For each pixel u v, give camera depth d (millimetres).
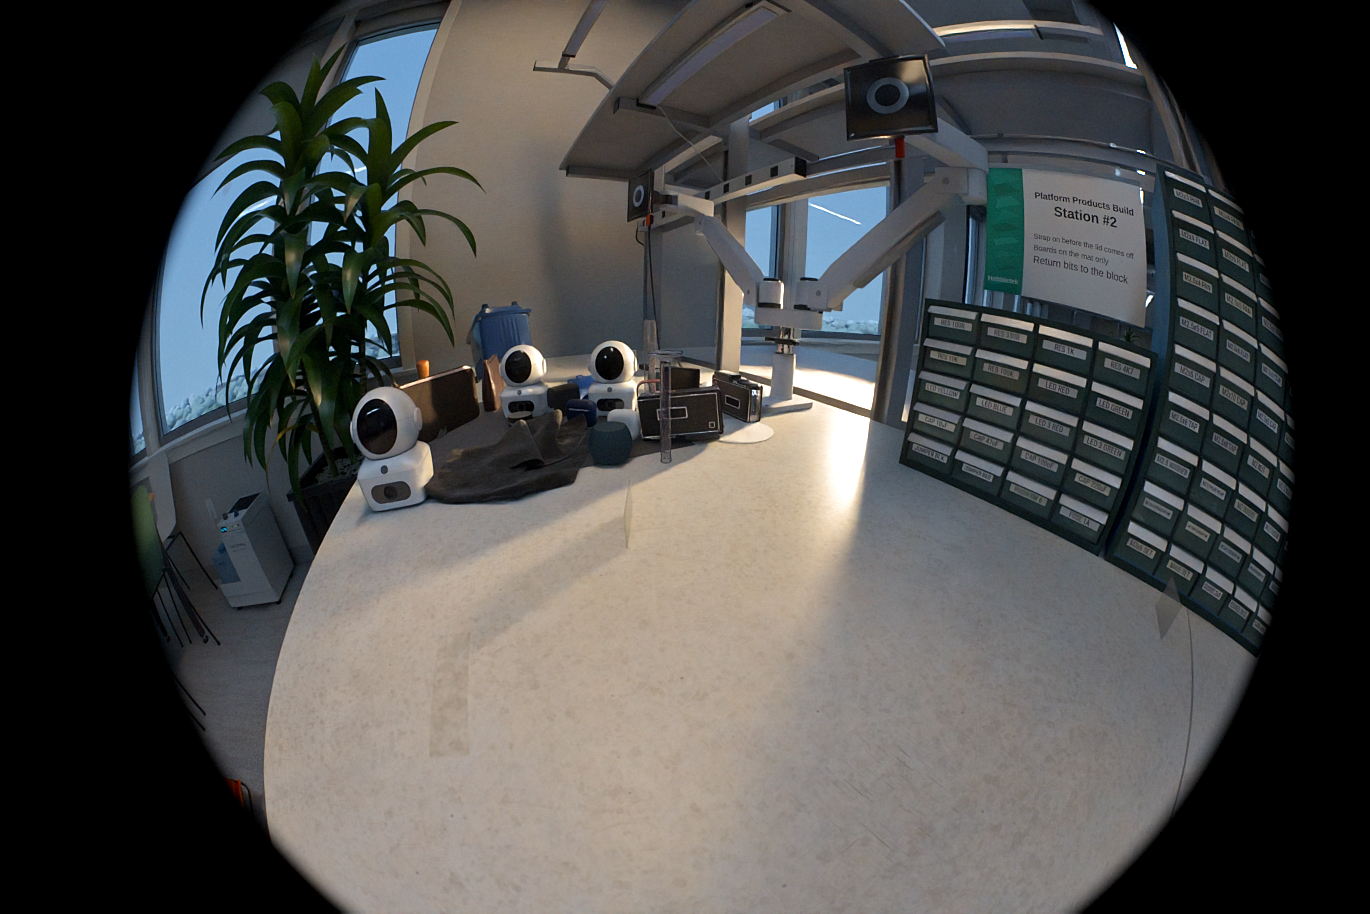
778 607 253
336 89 325
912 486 439
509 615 226
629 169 1229
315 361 606
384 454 306
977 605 239
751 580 280
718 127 819
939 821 99
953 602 246
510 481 386
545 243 1451
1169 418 180
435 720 138
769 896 80
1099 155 209
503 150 1163
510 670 184
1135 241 222
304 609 168
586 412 587
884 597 259
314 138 343
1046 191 319
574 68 926
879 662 202
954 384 407
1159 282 188
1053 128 399
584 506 372
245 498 781
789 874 89
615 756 145
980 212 3859
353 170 672
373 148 520
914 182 528
